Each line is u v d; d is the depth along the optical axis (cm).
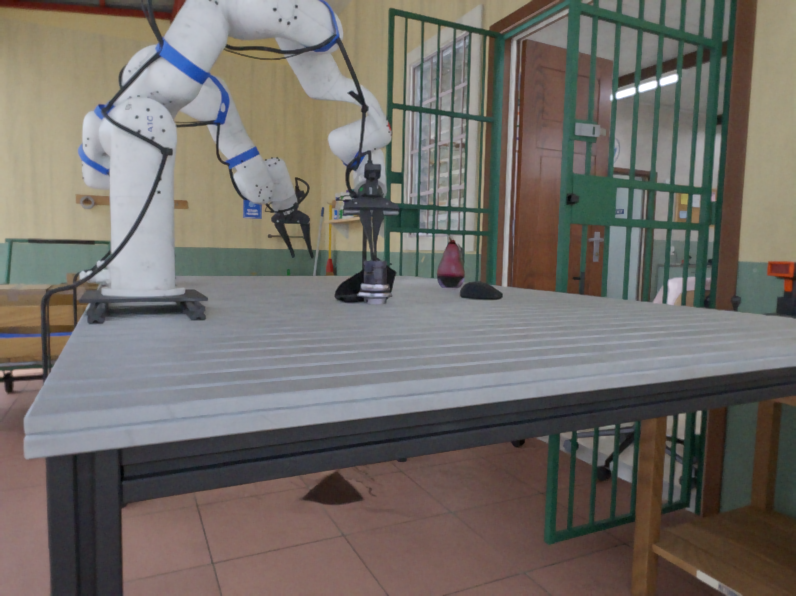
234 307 99.4
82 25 473.6
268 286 155.3
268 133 548.3
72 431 35.6
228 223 539.3
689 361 61.6
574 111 161.3
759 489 168.7
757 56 177.3
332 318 86.8
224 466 40.8
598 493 214.6
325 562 163.1
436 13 358.5
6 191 460.7
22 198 465.8
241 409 40.3
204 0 92.7
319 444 44.8
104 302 82.7
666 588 154.1
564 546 175.1
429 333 73.3
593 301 129.7
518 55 307.1
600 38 542.4
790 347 69.9
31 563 159.2
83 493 37.6
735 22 183.5
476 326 81.3
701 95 725.6
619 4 166.0
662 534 151.6
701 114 808.7
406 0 396.1
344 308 101.9
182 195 519.3
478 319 89.8
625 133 752.4
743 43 180.1
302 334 70.0
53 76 467.8
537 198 316.7
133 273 88.2
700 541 148.4
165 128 88.2
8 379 288.8
